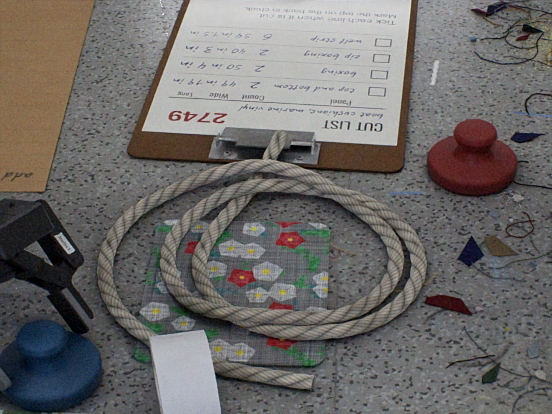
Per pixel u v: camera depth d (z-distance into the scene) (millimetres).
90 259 1011
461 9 1301
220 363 906
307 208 1057
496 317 955
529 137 1125
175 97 1177
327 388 902
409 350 930
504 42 1251
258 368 902
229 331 943
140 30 1276
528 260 1004
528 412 881
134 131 1137
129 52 1245
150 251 1018
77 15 1299
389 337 941
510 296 972
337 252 1014
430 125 1145
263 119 1148
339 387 903
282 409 887
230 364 905
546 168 1095
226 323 950
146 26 1282
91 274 997
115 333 947
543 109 1163
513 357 923
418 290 967
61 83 1202
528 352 924
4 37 1268
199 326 948
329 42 1246
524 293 975
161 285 982
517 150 1115
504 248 1012
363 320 938
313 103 1166
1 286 988
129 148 1118
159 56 1238
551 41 1253
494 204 1058
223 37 1256
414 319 955
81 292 982
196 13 1292
